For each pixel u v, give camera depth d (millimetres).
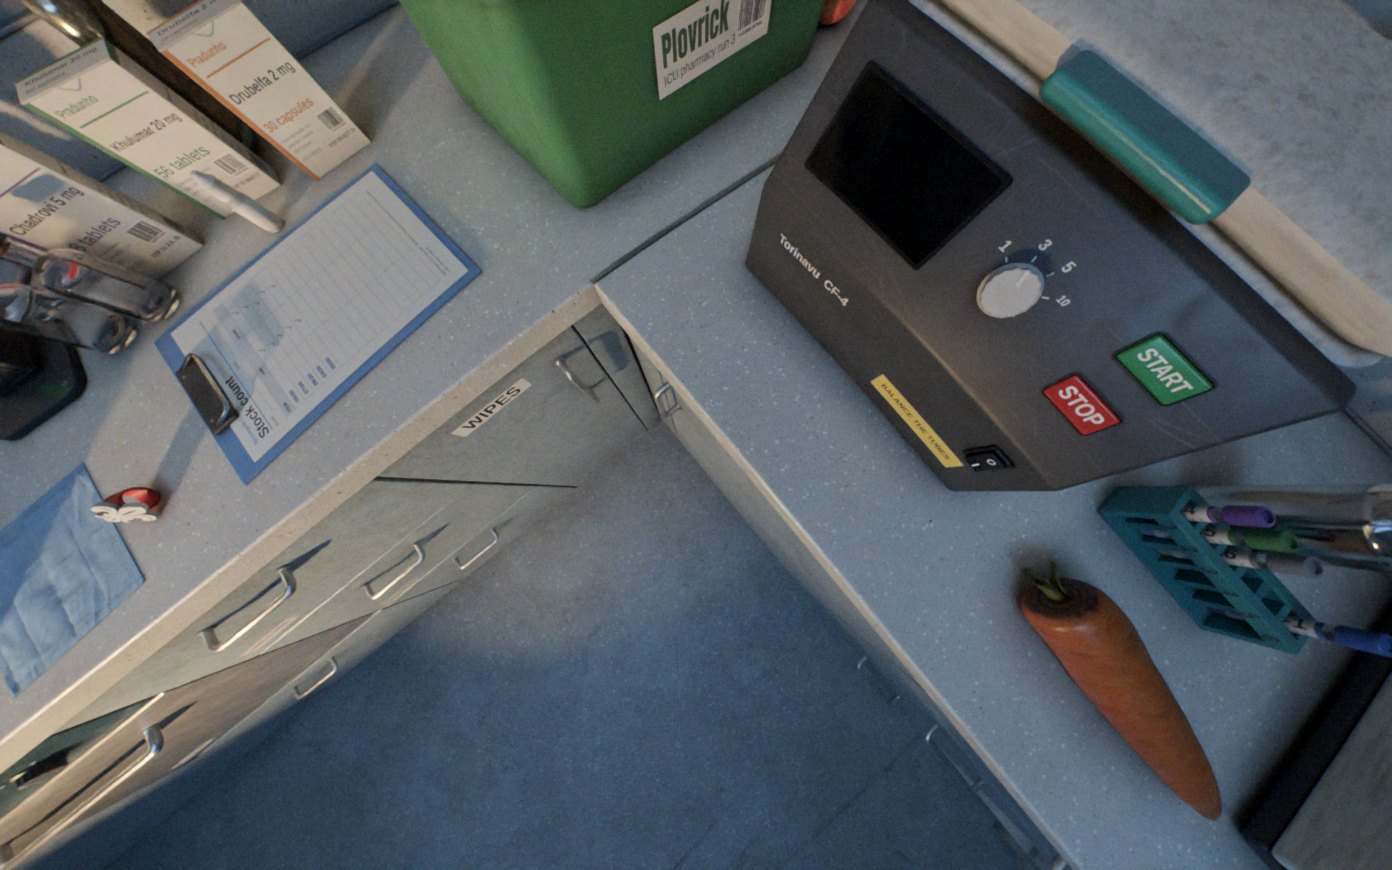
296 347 308
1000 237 158
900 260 192
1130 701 214
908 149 165
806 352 309
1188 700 255
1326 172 99
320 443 296
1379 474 287
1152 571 271
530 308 317
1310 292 110
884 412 283
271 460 291
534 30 189
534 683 1069
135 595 272
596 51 221
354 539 424
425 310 315
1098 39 116
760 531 856
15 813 373
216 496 287
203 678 432
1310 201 102
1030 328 165
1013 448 195
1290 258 110
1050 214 143
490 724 1047
